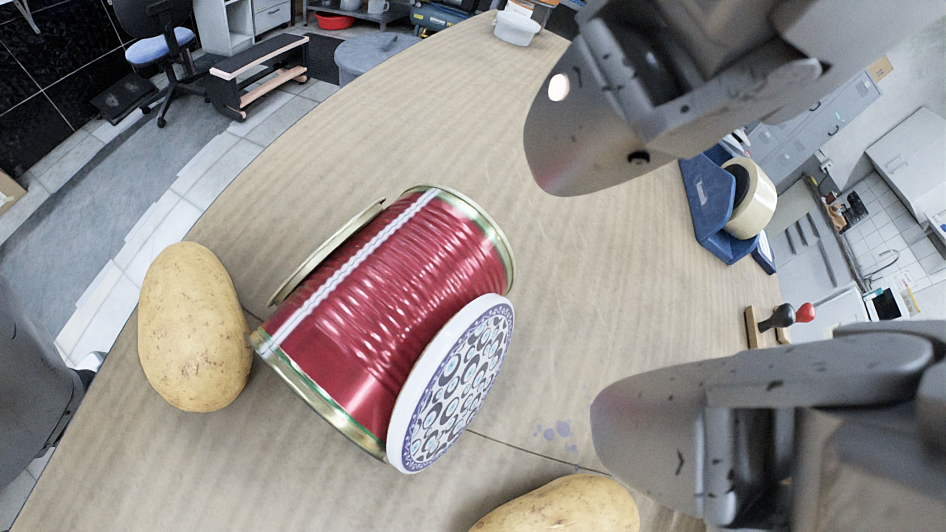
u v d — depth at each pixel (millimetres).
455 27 455
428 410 122
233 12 1396
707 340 289
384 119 290
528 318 238
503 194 286
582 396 222
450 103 330
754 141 1673
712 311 313
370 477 160
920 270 908
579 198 316
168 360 95
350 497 150
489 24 507
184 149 1124
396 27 2190
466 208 156
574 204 309
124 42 909
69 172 802
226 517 116
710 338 292
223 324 121
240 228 199
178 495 108
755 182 283
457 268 143
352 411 106
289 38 1246
